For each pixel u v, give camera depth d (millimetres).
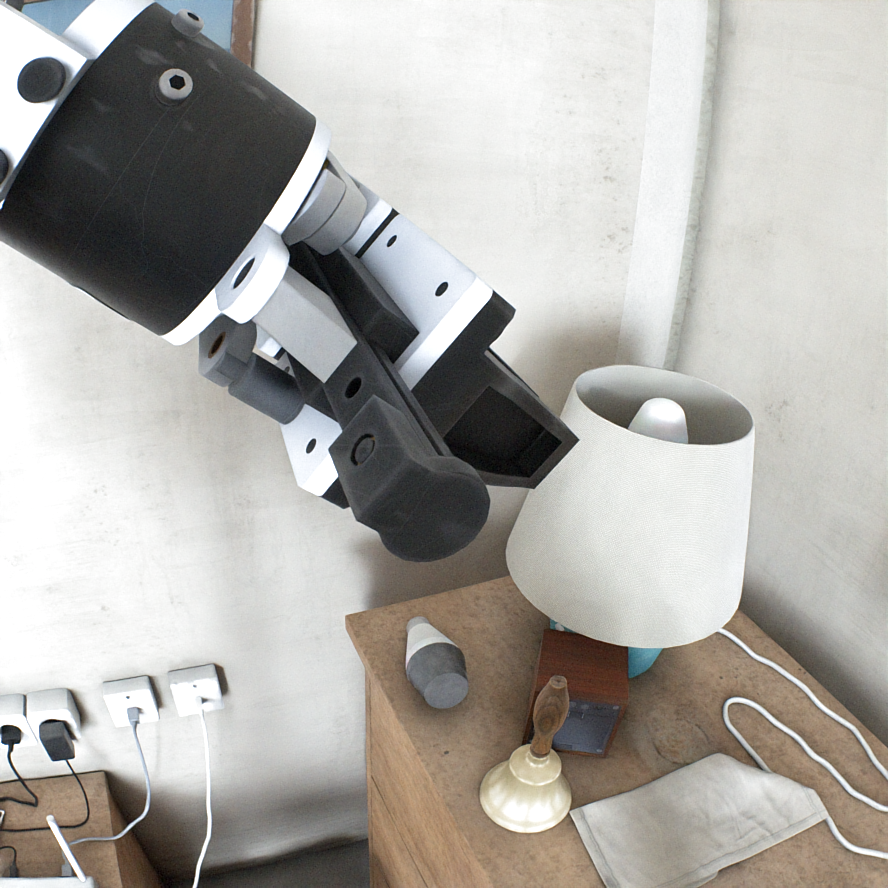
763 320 827
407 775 694
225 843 1130
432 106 682
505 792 518
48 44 74
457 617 755
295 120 114
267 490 821
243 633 907
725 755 560
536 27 677
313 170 114
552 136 753
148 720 870
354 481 75
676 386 660
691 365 975
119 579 789
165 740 943
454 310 105
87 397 674
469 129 711
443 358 110
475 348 111
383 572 958
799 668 677
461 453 151
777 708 625
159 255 106
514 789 510
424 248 121
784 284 781
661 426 572
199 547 817
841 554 750
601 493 546
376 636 720
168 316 118
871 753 547
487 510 77
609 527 545
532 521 620
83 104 87
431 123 691
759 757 563
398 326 107
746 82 750
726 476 523
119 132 92
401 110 671
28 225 98
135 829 1017
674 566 537
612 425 534
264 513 834
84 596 777
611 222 844
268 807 1120
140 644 845
